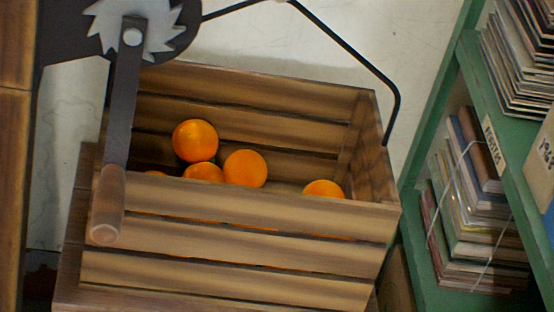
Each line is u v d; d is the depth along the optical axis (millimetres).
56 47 934
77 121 1865
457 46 1694
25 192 1060
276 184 1878
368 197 1667
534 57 1434
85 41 932
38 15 916
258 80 1736
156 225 1507
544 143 1344
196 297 1607
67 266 1622
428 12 1752
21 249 1116
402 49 1797
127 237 1520
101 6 897
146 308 1585
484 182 1578
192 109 1768
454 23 1768
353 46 1789
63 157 1916
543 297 1241
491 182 1582
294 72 1818
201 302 1614
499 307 1710
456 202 1682
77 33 926
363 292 1615
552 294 1218
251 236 1529
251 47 1781
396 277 1924
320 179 1879
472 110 1725
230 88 1744
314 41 1779
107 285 1586
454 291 1719
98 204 920
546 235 1297
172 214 1495
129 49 899
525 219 1326
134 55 903
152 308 1588
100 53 940
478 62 1627
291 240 1538
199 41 1769
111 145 965
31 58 943
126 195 1469
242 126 1796
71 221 1707
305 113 1784
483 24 1772
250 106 1860
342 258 1566
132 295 1598
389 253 2108
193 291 1597
